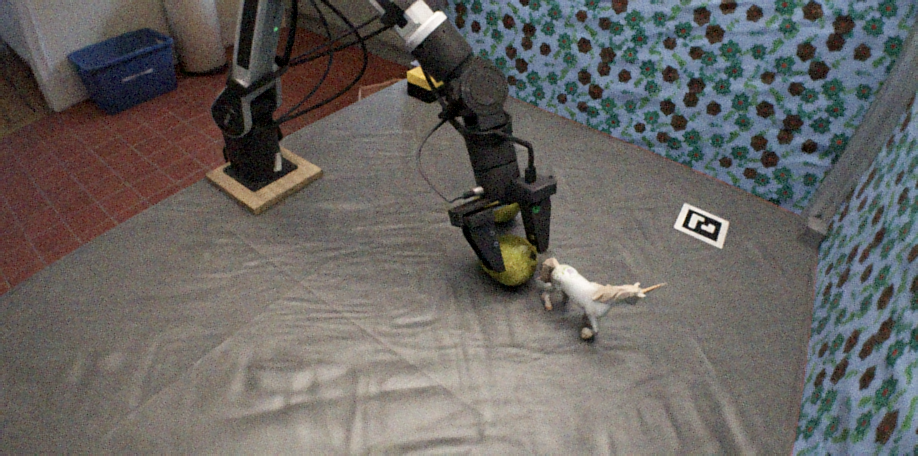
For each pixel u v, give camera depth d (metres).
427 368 0.525
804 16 0.640
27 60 2.350
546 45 0.928
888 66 0.599
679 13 0.750
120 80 2.243
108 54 2.378
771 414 0.506
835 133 0.696
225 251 0.632
